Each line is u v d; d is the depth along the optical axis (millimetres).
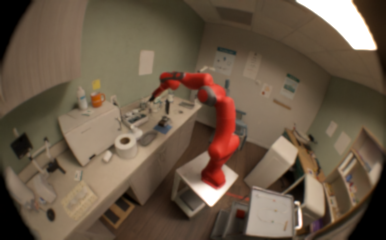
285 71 1650
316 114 1557
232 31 1779
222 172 762
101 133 585
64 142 491
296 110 1812
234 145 641
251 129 2484
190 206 989
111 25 546
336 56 462
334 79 943
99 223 533
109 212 767
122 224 743
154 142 881
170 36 1255
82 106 529
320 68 1164
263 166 1281
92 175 476
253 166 1924
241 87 2217
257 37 1626
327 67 930
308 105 1618
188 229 895
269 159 1205
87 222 266
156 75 1381
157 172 1086
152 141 885
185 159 1867
